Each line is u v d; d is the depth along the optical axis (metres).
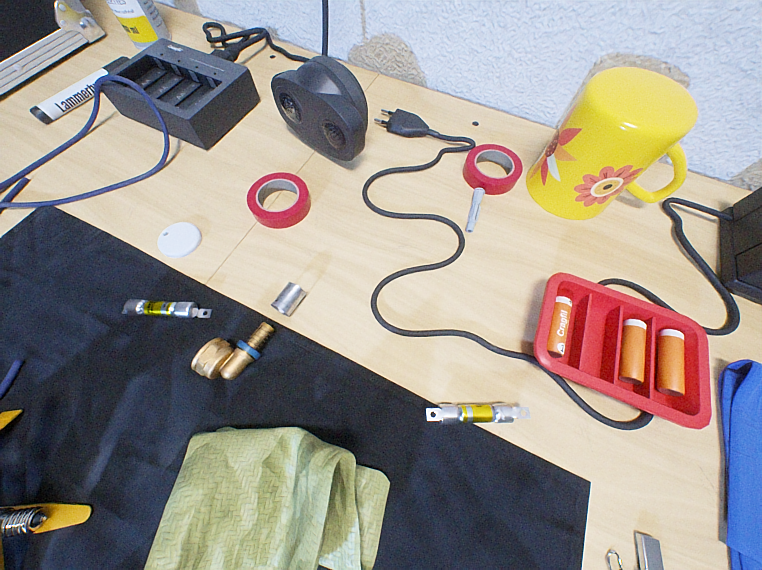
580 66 0.303
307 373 0.227
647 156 0.224
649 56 0.275
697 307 0.257
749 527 0.185
